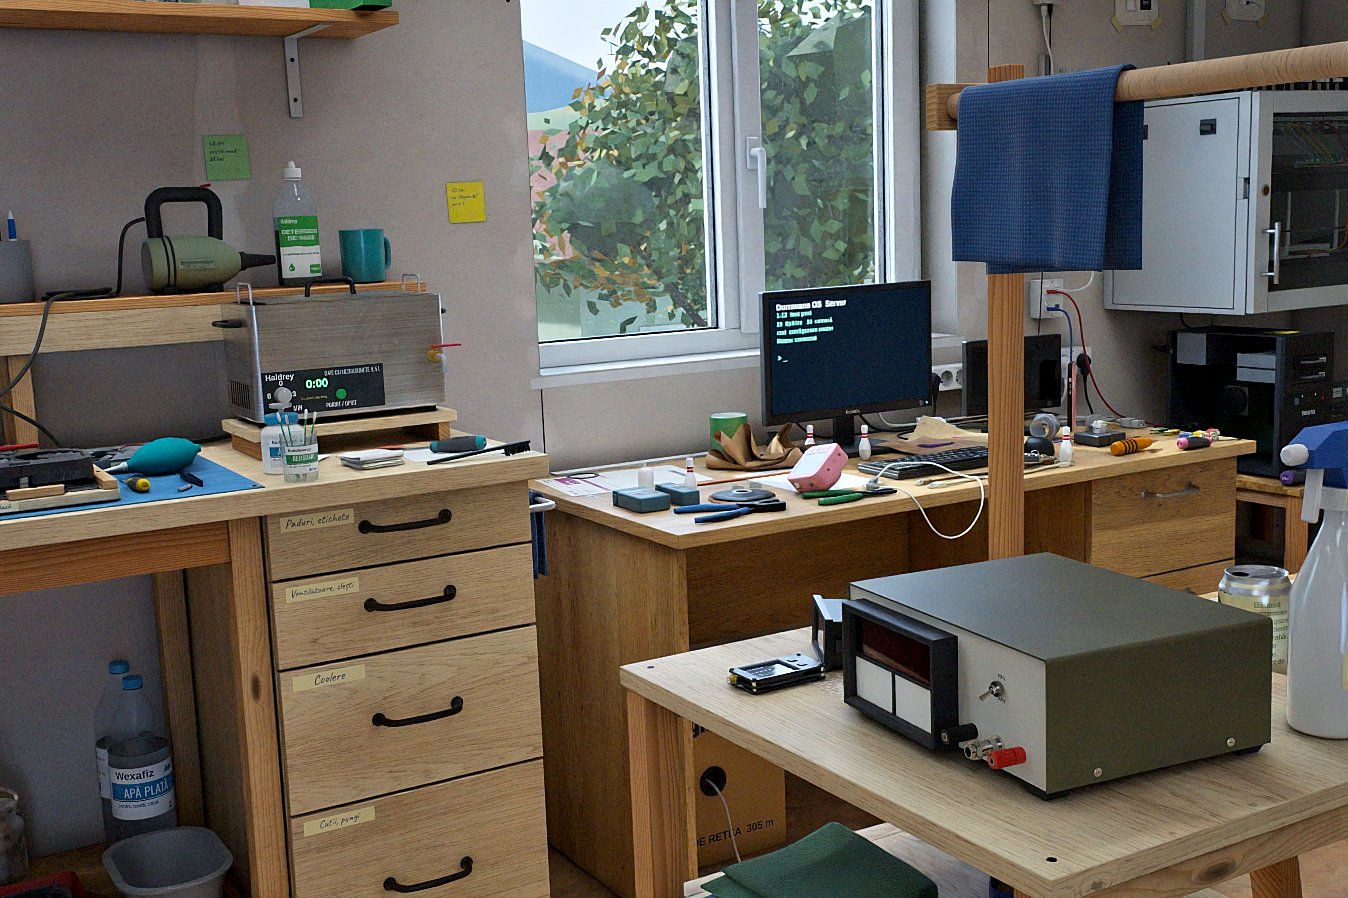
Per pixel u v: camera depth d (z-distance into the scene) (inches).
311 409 96.53
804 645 56.64
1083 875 37.16
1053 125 53.21
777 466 119.21
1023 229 55.03
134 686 99.09
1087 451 122.61
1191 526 123.64
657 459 125.31
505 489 93.99
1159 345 156.70
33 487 80.83
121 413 104.94
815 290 123.21
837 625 53.19
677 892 55.62
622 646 107.20
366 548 89.81
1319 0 159.56
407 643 91.87
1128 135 51.98
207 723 105.41
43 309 95.32
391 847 92.94
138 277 104.46
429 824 94.06
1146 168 145.30
